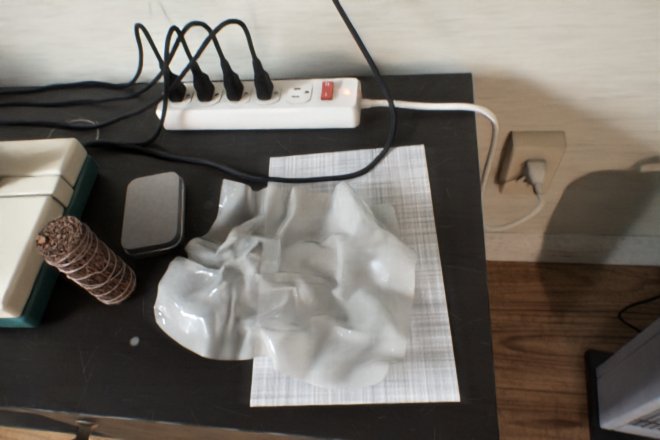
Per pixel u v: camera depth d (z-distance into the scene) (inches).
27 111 25.46
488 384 15.19
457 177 19.55
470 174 19.55
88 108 24.92
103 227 20.60
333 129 21.86
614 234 35.36
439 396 15.11
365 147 21.04
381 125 21.60
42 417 32.74
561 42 22.37
